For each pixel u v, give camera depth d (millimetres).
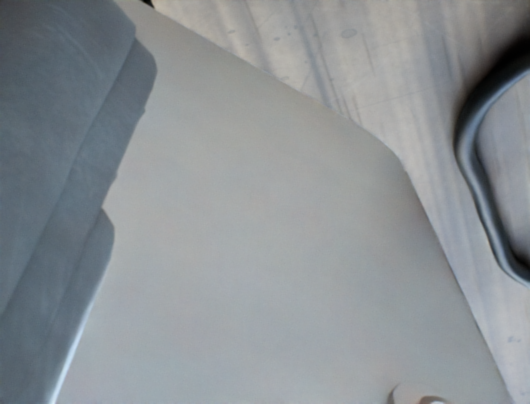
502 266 374
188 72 178
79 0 82
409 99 306
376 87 301
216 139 157
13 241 63
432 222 358
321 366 113
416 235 171
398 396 115
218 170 146
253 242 132
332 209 159
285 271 129
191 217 128
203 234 125
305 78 295
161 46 183
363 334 126
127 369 92
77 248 69
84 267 69
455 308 152
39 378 61
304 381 108
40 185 67
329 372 113
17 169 66
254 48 284
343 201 165
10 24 79
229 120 168
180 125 154
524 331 427
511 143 328
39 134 70
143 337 98
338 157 184
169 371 96
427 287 153
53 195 68
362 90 301
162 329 101
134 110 81
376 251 154
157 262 113
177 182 135
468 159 322
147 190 127
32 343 62
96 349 92
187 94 168
